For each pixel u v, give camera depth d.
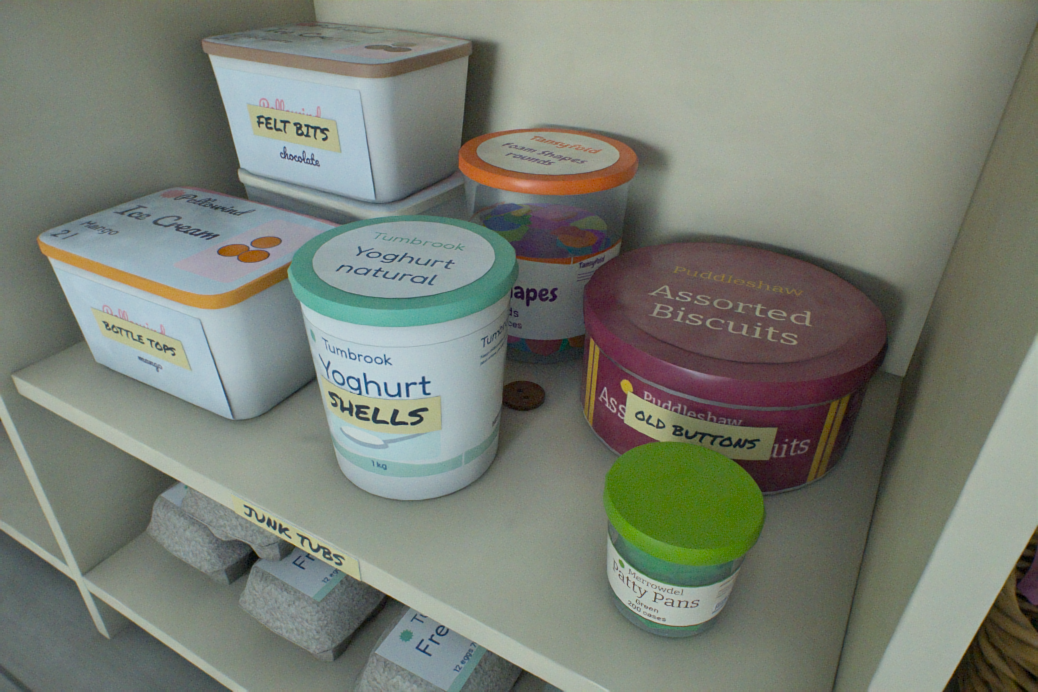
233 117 0.569
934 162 0.475
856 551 0.399
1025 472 0.175
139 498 0.664
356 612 0.555
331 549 0.397
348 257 0.392
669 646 0.346
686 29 0.516
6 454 0.768
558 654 0.341
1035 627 0.307
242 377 0.462
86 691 0.637
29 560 0.760
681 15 0.513
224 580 0.623
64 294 0.548
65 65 0.502
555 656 0.340
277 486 0.434
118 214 0.521
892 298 0.528
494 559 0.390
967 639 0.204
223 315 0.431
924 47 0.449
